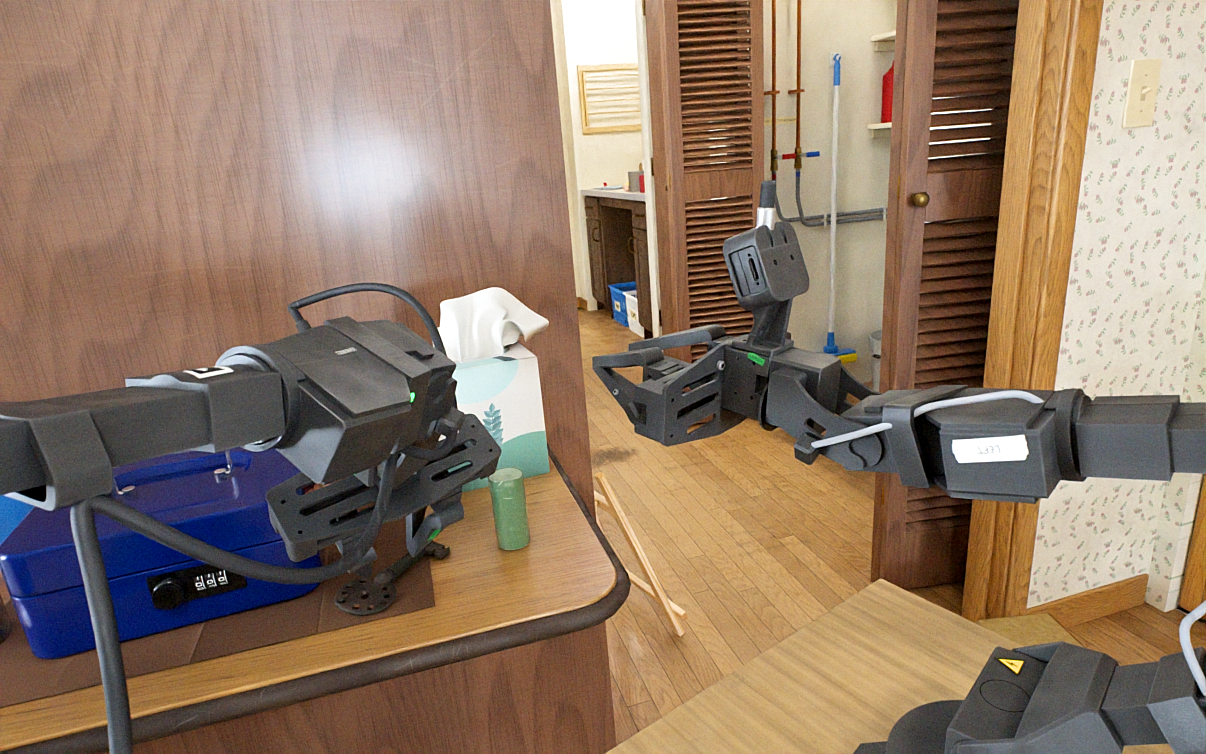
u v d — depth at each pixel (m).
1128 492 1.585
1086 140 1.285
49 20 0.693
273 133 0.797
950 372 1.644
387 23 0.818
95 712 0.452
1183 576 1.649
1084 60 1.220
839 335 3.268
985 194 1.516
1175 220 1.403
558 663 1.151
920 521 1.764
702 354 2.922
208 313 0.814
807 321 3.196
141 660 0.497
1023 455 0.327
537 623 0.510
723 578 1.929
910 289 1.558
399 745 1.063
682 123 2.698
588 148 5.108
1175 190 1.381
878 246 3.198
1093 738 0.356
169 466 0.617
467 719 1.103
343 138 0.828
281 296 0.842
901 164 1.494
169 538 0.233
